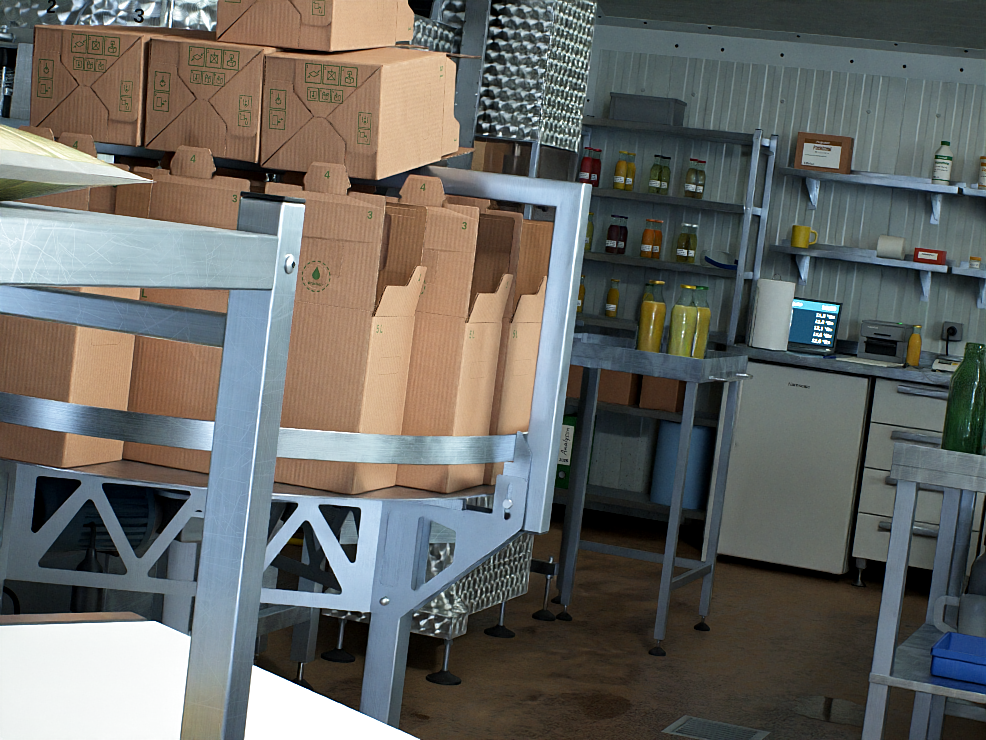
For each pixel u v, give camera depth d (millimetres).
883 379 8363
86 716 1716
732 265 9017
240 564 1222
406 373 3026
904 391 8301
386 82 2926
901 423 8343
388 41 3175
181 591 3119
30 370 2815
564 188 3048
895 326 8681
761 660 6703
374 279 2871
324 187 2888
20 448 2824
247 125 2990
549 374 3064
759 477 8553
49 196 2791
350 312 2885
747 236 8835
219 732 1230
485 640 6492
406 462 2883
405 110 3008
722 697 6085
